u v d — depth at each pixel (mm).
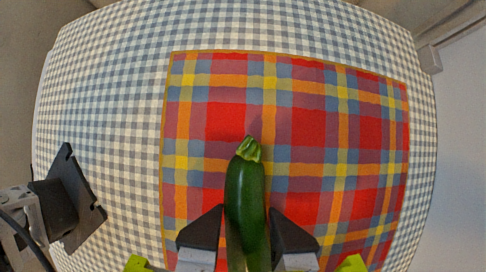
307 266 84
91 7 441
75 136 181
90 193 171
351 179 169
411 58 172
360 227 165
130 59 182
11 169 202
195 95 177
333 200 168
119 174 177
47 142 183
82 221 167
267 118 174
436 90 161
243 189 135
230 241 136
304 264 86
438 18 95
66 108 184
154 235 173
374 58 174
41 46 272
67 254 165
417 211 162
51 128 184
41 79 194
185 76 178
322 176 170
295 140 172
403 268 156
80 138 181
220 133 175
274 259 107
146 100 179
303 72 175
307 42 177
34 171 186
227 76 177
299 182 170
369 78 172
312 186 170
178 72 179
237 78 176
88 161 179
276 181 171
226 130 175
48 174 171
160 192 174
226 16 181
